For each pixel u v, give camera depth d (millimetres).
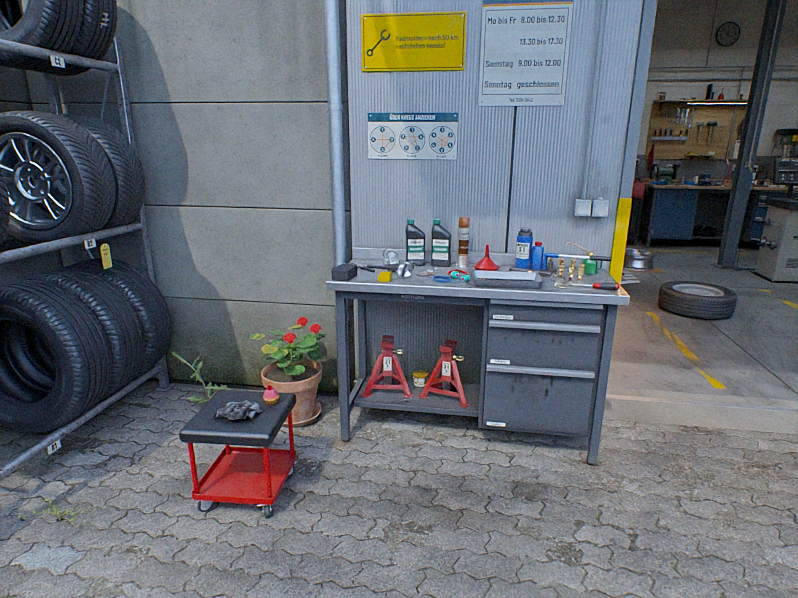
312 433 2678
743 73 7295
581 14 2305
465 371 2898
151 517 2072
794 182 5656
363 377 2918
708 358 3652
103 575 1795
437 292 2244
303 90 2616
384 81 2516
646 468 2407
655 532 2012
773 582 1785
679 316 4540
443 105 2506
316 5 2491
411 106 2531
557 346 2278
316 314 2970
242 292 3002
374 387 2720
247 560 1864
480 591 1742
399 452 2519
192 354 3180
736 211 6140
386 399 2680
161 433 2668
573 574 1813
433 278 2360
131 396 3053
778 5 5491
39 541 1947
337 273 2319
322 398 3045
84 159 2327
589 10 2296
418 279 2358
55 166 2595
